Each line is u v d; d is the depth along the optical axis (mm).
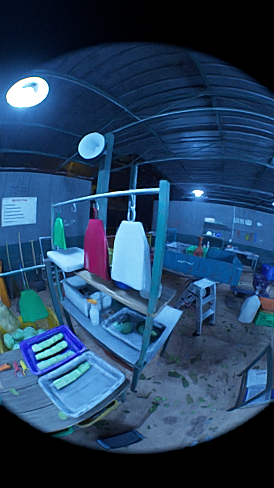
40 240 2225
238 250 4089
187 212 5394
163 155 2517
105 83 528
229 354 1030
